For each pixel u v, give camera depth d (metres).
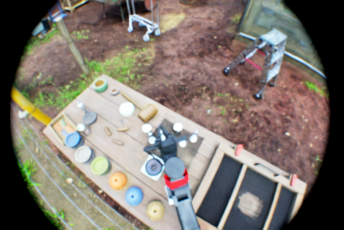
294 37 2.276
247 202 0.654
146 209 0.604
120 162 0.753
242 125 1.764
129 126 0.863
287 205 0.606
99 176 0.713
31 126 1.736
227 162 0.728
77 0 3.531
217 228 0.559
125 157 0.768
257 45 1.580
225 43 2.669
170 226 0.606
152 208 0.589
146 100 0.965
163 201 0.662
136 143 0.809
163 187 0.694
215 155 0.724
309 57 2.138
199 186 0.651
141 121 0.882
